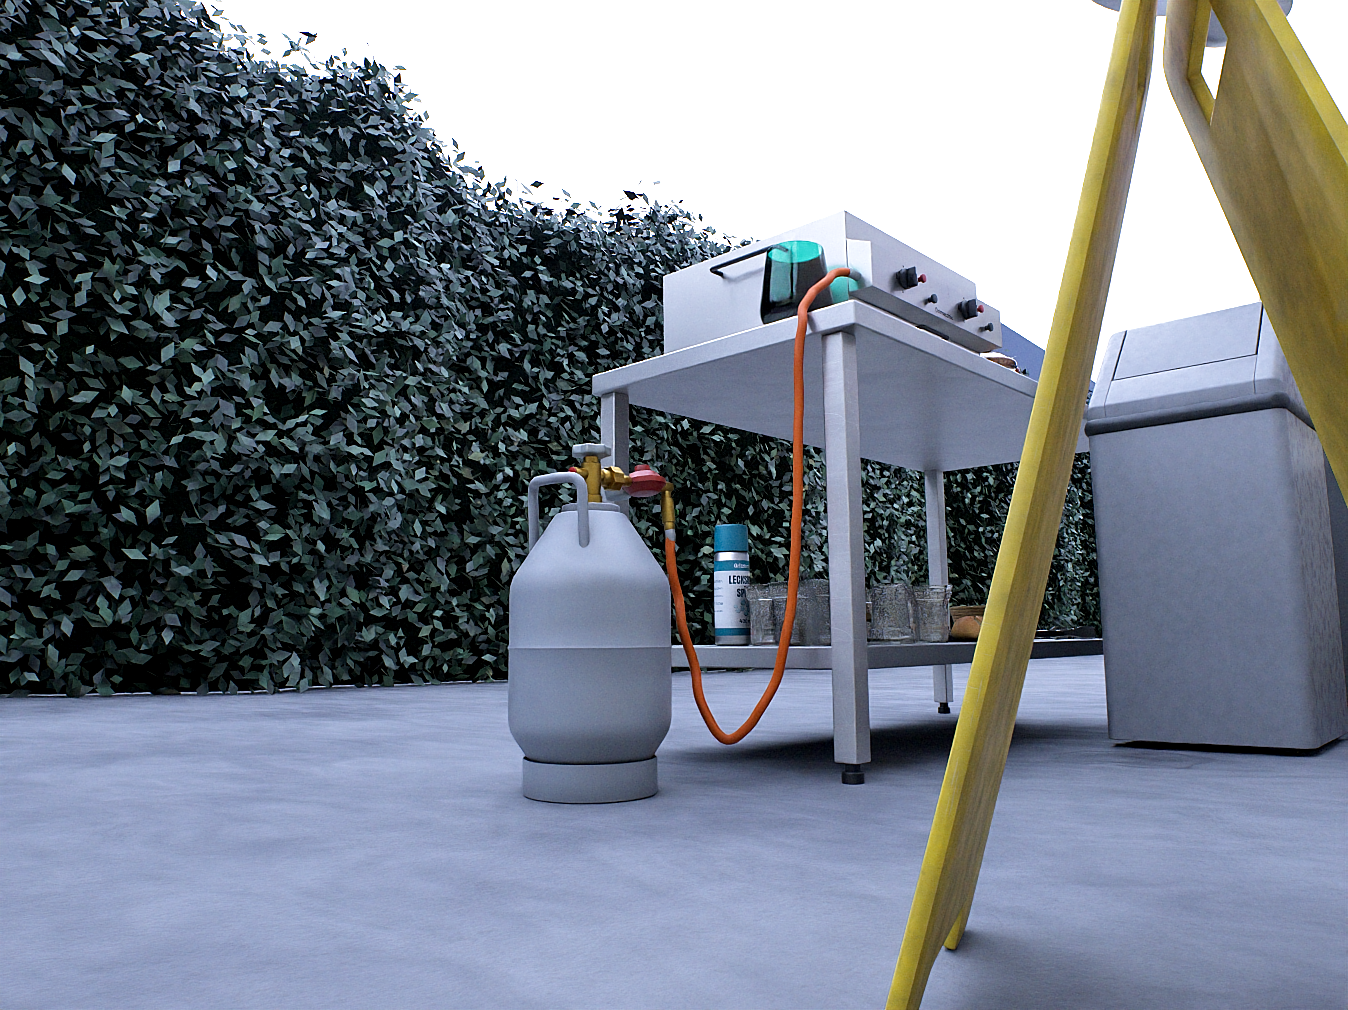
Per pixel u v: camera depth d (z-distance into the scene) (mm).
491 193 6056
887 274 1665
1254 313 1791
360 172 4556
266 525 3688
